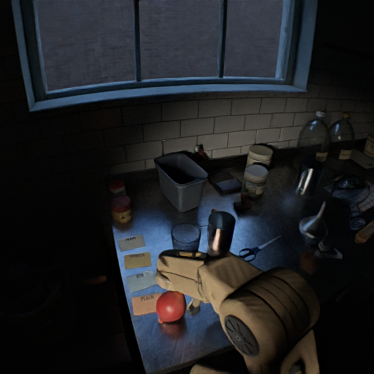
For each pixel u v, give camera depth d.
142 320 0.538
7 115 0.705
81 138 0.855
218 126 1.033
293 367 0.168
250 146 1.068
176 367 0.459
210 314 0.558
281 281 0.197
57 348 0.798
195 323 0.537
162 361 0.455
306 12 0.926
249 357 0.188
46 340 0.753
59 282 0.754
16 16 0.580
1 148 0.752
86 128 0.842
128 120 0.884
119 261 0.688
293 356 0.173
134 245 0.741
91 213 1.042
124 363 0.796
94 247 1.152
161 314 0.511
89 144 0.879
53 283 0.907
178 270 0.328
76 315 0.887
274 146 1.210
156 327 0.525
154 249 0.733
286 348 0.167
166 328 0.524
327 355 1.134
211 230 0.705
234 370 0.971
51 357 0.761
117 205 0.788
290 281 0.195
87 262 1.190
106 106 0.827
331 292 0.591
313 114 1.189
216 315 0.555
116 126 0.881
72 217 1.018
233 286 0.216
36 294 0.749
